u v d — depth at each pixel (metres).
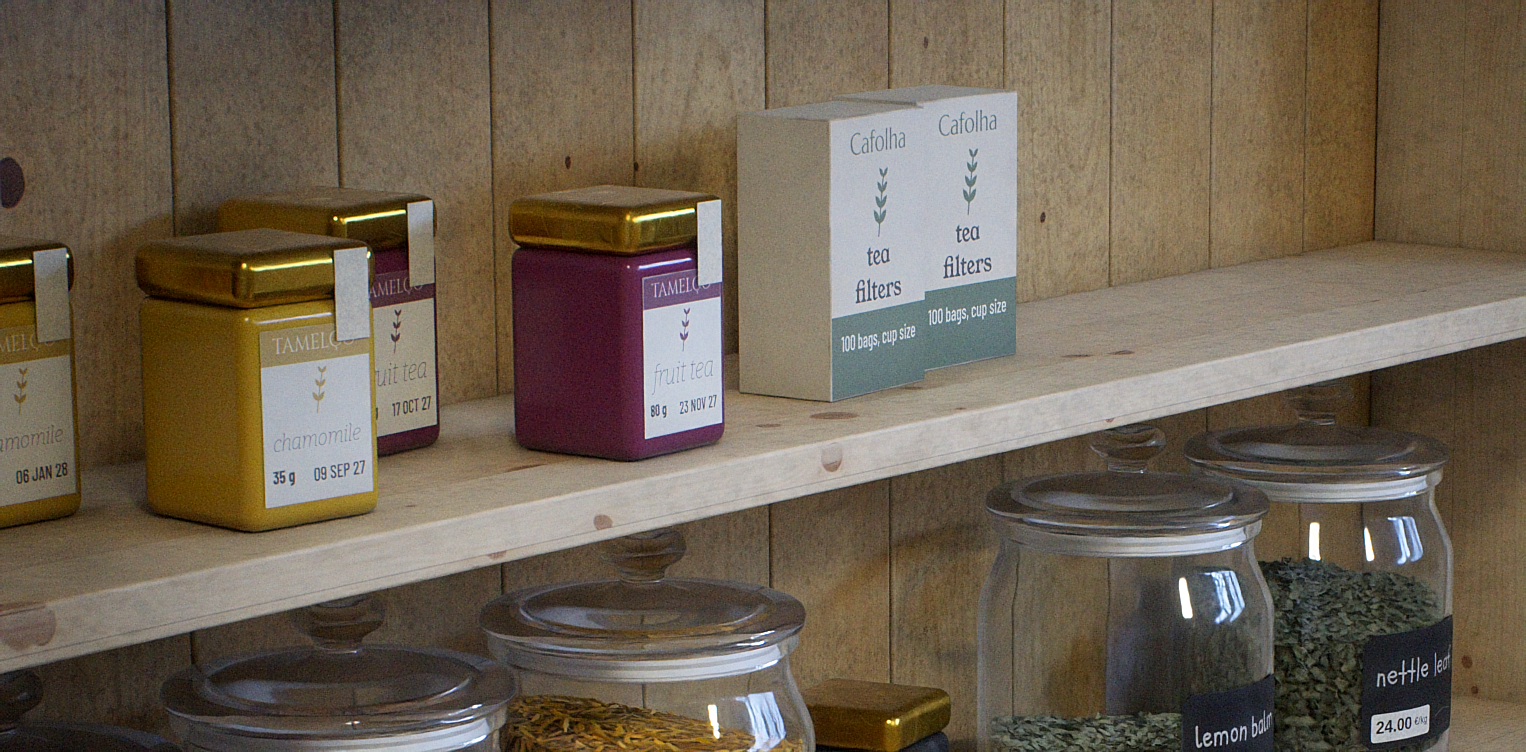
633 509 1.789
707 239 1.840
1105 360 2.113
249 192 1.858
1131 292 2.350
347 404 1.687
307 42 1.873
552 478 1.790
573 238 1.814
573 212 1.812
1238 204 2.465
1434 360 2.575
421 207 1.829
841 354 1.984
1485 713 2.557
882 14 2.185
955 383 2.041
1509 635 2.580
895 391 2.016
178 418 1.678
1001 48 2.268
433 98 1.939
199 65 1.826
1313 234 2.532
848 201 1.974
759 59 2.114
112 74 1.788
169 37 1.812
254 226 1.808
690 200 1.833
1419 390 2.584
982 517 2.311
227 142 1.844
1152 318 2.254
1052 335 2.193
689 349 1.841
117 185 1.799
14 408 1.664
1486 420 2.562
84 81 1.777
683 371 1.840
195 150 1.831
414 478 1.788
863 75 2.180
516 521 1.733
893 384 2.024
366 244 1.686
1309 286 2.379
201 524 1.687
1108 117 2.353
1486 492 2.571
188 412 1.674
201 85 1.828
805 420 1.935
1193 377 2.103
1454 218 2.549
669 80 2.064
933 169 2.057
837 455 1.891
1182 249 2.426
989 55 2.260
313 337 1.670
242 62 1.845
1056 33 2.304
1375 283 2.393
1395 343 2.248
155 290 1.674
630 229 1.800
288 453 1.669
